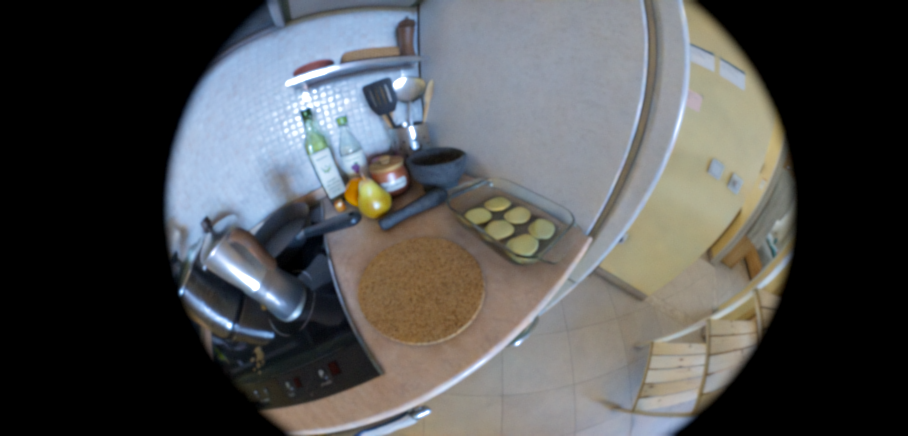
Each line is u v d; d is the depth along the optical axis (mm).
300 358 83
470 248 285
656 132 144
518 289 224
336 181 356
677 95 89
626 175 219
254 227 241
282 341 89
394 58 267
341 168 432
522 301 208
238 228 66
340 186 371
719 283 586
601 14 77
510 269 251
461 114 403
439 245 277
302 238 251
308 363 84
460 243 294
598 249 311
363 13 159
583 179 274
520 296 215
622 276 942
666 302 750
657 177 172
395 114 465
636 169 194
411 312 184
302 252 243
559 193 326
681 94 84
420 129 420
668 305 722
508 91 280
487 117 353
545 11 122
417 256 258
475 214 332
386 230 315
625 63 117
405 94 432
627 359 518
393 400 85
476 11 180
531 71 224
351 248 273
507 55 228
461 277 231
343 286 208
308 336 119
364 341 146
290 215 313
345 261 248
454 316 184
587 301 940
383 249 277
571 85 197
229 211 153
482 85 309
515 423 324
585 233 321
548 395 461
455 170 364
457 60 304
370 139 455
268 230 253
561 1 91
